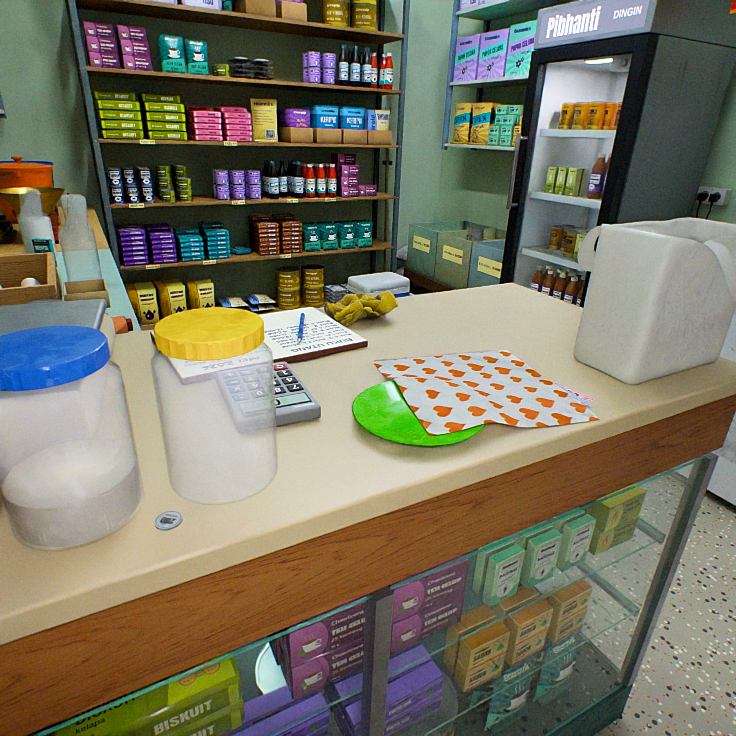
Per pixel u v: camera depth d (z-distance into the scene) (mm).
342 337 887
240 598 504
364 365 812
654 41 1880
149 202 2856
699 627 1448
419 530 595
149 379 745
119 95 2675
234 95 3135
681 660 1354
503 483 638
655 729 1193
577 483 721
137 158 3021
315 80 3026
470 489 611
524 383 764
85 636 437
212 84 3058
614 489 778
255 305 3435
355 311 957
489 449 605
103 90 2823
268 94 3223
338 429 636
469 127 3379
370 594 619
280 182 3226
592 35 2050
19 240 2053
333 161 3378
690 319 782
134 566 429
